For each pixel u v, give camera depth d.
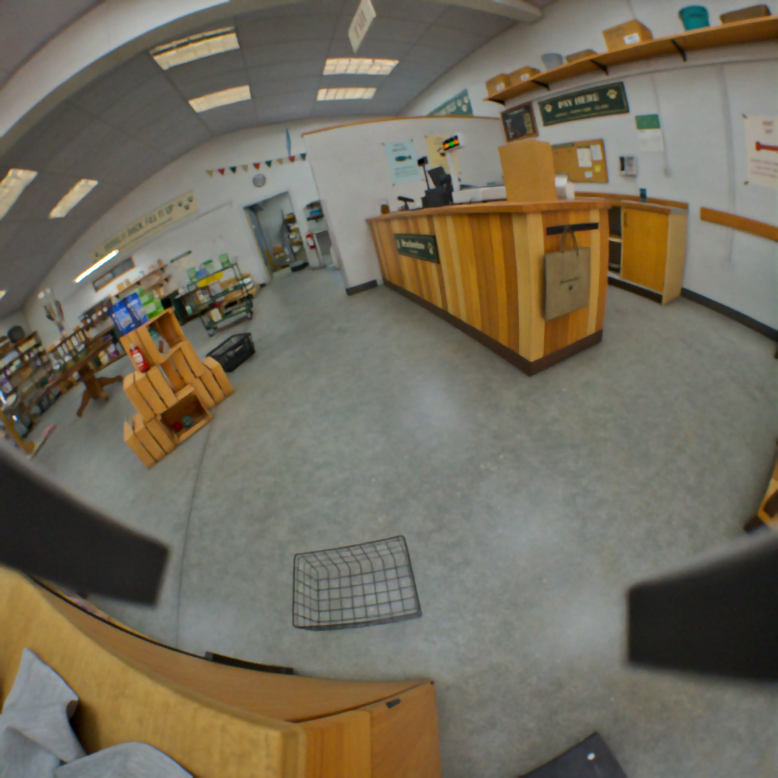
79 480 1.557
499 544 0.814
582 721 0.245
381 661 0.567
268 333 3.217
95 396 3.127
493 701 0.392
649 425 0.967
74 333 2.595
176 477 1.426
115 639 0.118
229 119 3.839
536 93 2.129
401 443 1.328
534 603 0.609
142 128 2.428
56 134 1.119
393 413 1.524
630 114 1.322
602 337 1.628
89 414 2.858
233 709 0.054
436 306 2.418
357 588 0.793
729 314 1.326
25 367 3.960
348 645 0.624
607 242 1.240
